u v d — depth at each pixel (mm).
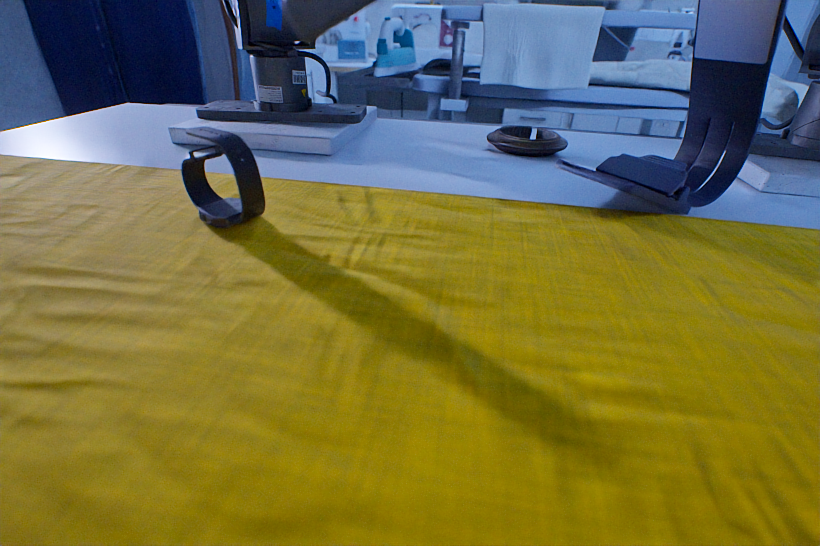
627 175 305
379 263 238
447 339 183
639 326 194
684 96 916
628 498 123
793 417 150
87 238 255
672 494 124
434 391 157
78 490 120
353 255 245
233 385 157
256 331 184
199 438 137
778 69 1959
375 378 162
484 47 852
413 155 434
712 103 330
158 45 1054
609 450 137
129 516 114
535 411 150
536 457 134
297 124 465
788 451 138
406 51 1179
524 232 278
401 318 195
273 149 431
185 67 1076
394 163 408
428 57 2261
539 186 362
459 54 911
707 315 203
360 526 114
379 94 2799
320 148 421
